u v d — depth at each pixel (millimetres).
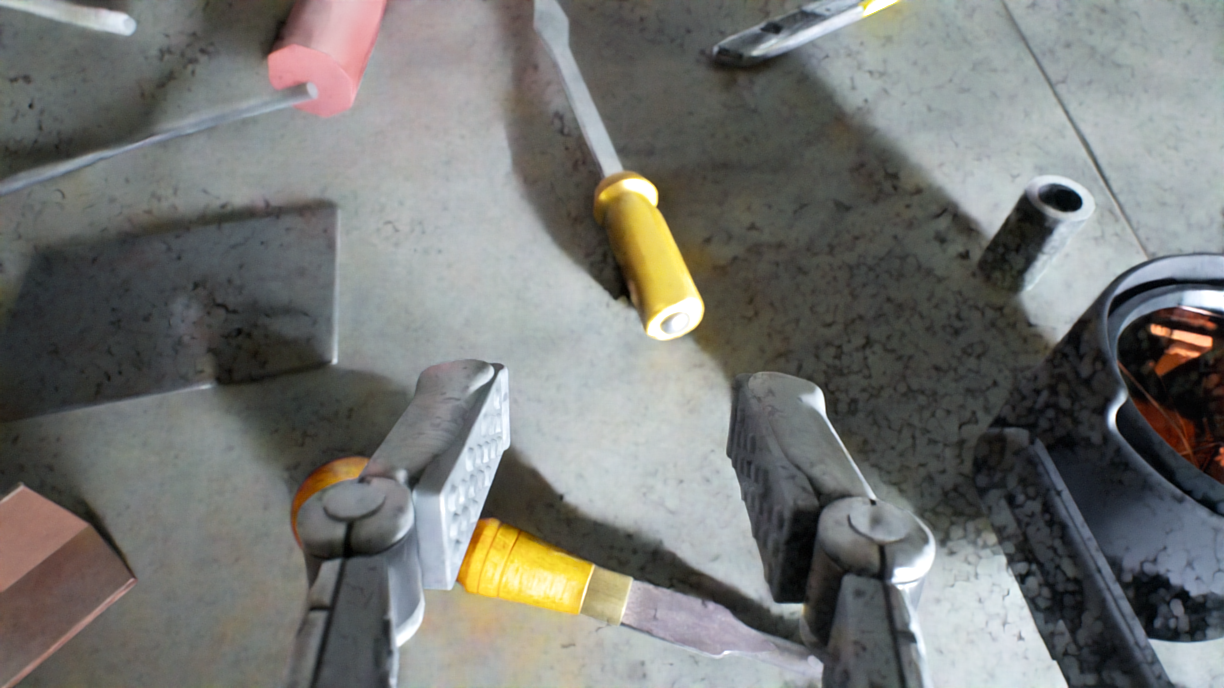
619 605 179
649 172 295
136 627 190
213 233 271
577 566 182
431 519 77
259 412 228
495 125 314
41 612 188
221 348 239
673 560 199
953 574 196
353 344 244
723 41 337
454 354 241
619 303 254
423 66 340
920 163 297
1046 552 157
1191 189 286
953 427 223
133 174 296
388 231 276
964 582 195
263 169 297
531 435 223
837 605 68
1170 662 183
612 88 329
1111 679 141
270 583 196
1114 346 158
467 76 335
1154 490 141
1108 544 157
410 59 344
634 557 200
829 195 286
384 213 282
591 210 282
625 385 233
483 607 192
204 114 290
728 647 179
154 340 241
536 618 190
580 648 186
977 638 187
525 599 180
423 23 362
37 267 261
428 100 325
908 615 62
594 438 222
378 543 68
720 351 241
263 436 223
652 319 225
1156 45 346
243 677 182
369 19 306
